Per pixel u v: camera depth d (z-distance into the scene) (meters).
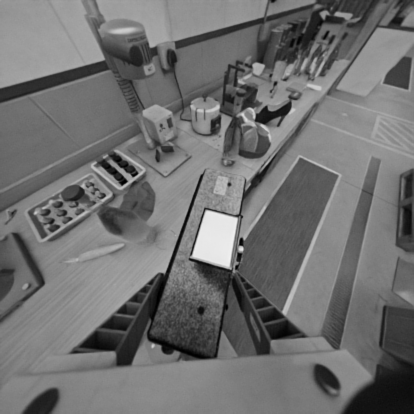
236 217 0.130
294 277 1.170
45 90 0.466
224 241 0.122
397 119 2.467
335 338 0.983
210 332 0.096
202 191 0.148
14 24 0.368
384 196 1.613
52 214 0.511
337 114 2.520
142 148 0.690
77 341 0.344
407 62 4.045
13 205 0.533
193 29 0.723
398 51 2.323
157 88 0.747
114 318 0.079
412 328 0.876
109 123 0.664
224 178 0.155
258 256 1.251
